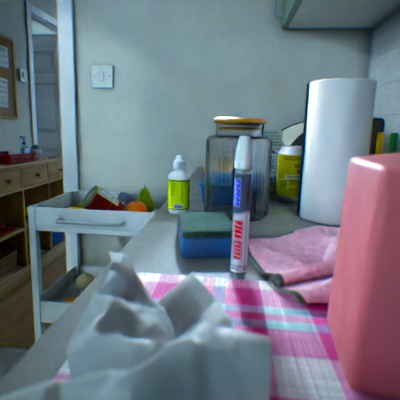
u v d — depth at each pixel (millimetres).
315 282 305
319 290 290
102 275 344
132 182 1427
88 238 1490
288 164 709
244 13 1275
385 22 1126
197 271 360
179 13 1300
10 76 2665
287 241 424
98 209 1094
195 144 1374
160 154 1396
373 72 1206
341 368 214
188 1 1290
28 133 2952
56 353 225
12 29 2683
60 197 1303
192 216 457
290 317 272
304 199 582
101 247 1490
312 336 247
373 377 188
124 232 1086
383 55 1130
